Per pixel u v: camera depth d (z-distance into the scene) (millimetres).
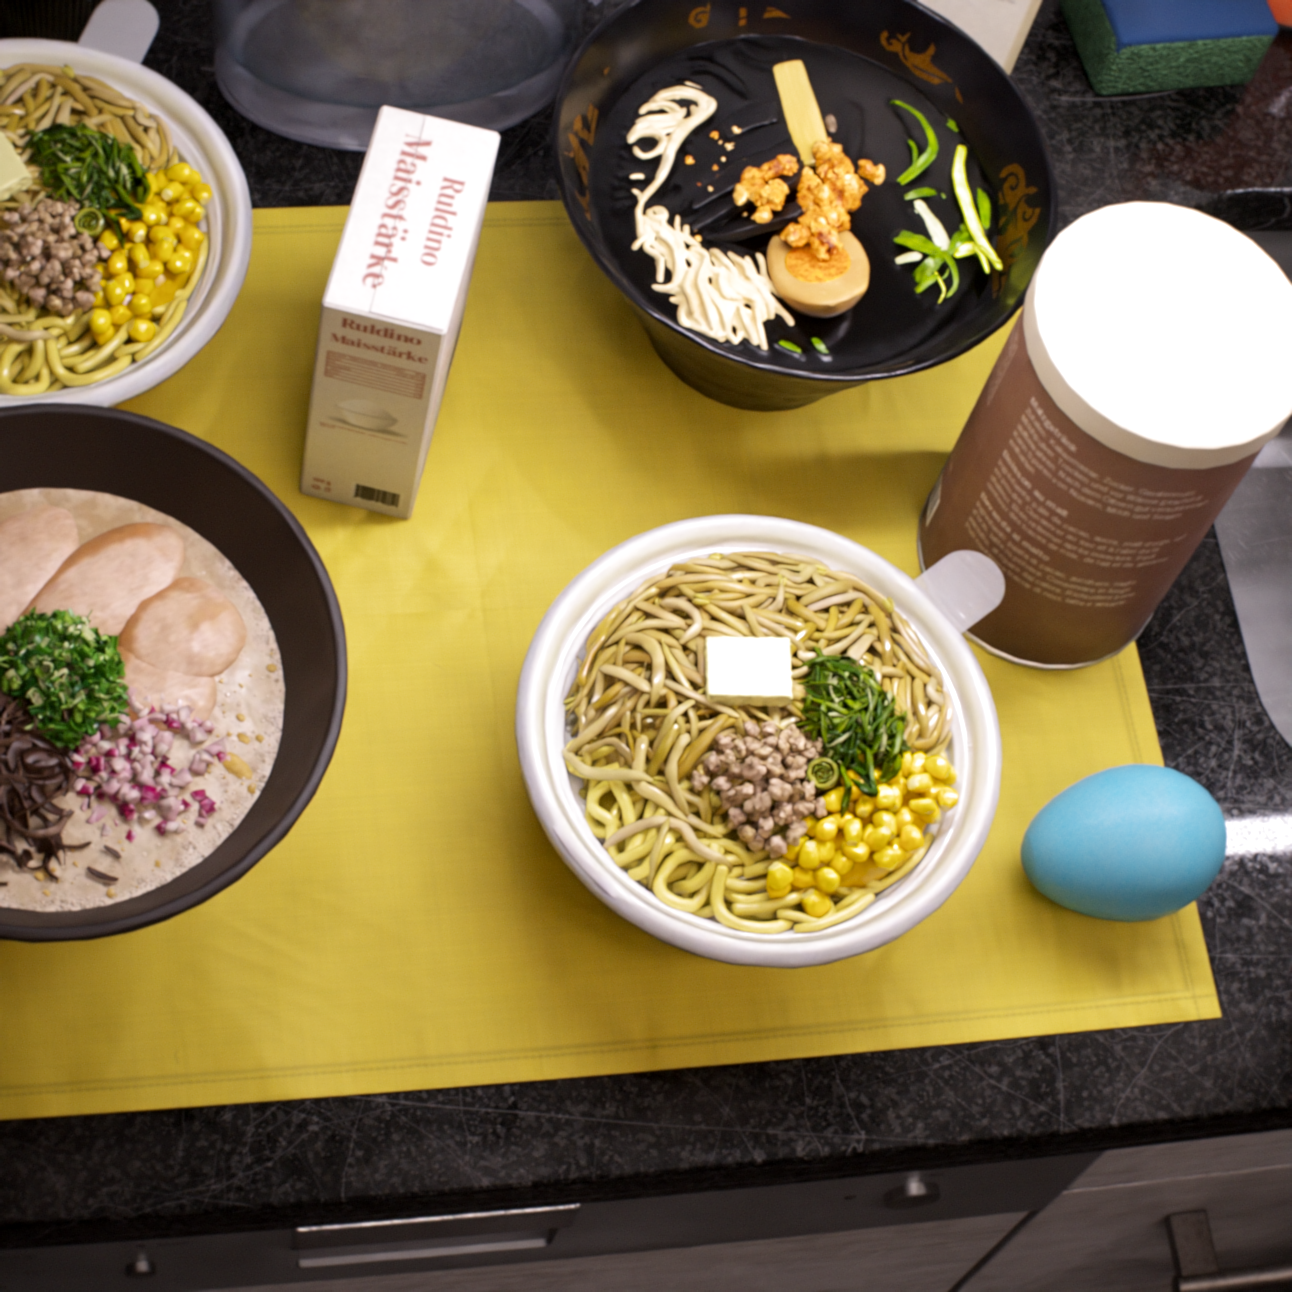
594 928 1057
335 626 965
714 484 1153
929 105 1154
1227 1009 1084
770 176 1109
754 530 1065
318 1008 1025
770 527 1066
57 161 1068
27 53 1113
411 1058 1022
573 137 1098
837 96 1148
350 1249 1137
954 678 1054
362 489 1107
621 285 1056
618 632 1035
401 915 1047
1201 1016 1080
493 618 1109
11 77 1096
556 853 1068
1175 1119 1060
